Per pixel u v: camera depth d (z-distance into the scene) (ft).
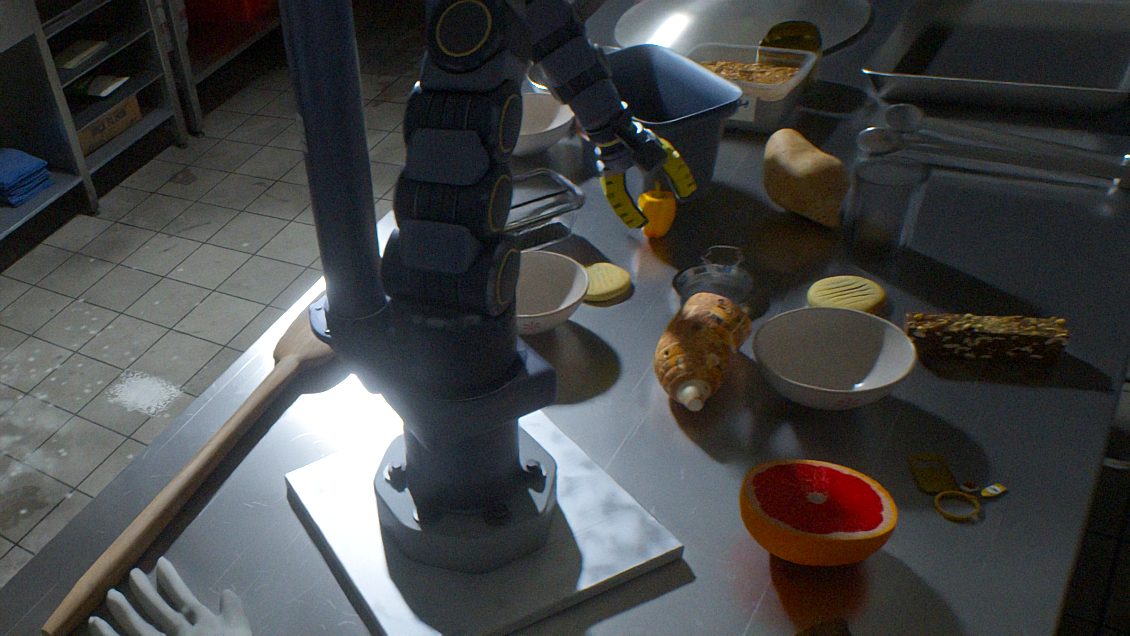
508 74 2.229
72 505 7.538
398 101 11.438
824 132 4.204
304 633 2.899
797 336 3.174
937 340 3.088
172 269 9.810
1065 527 2.578
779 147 3.761
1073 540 2.545
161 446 3.690
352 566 2.977
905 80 4.152
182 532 3.328
